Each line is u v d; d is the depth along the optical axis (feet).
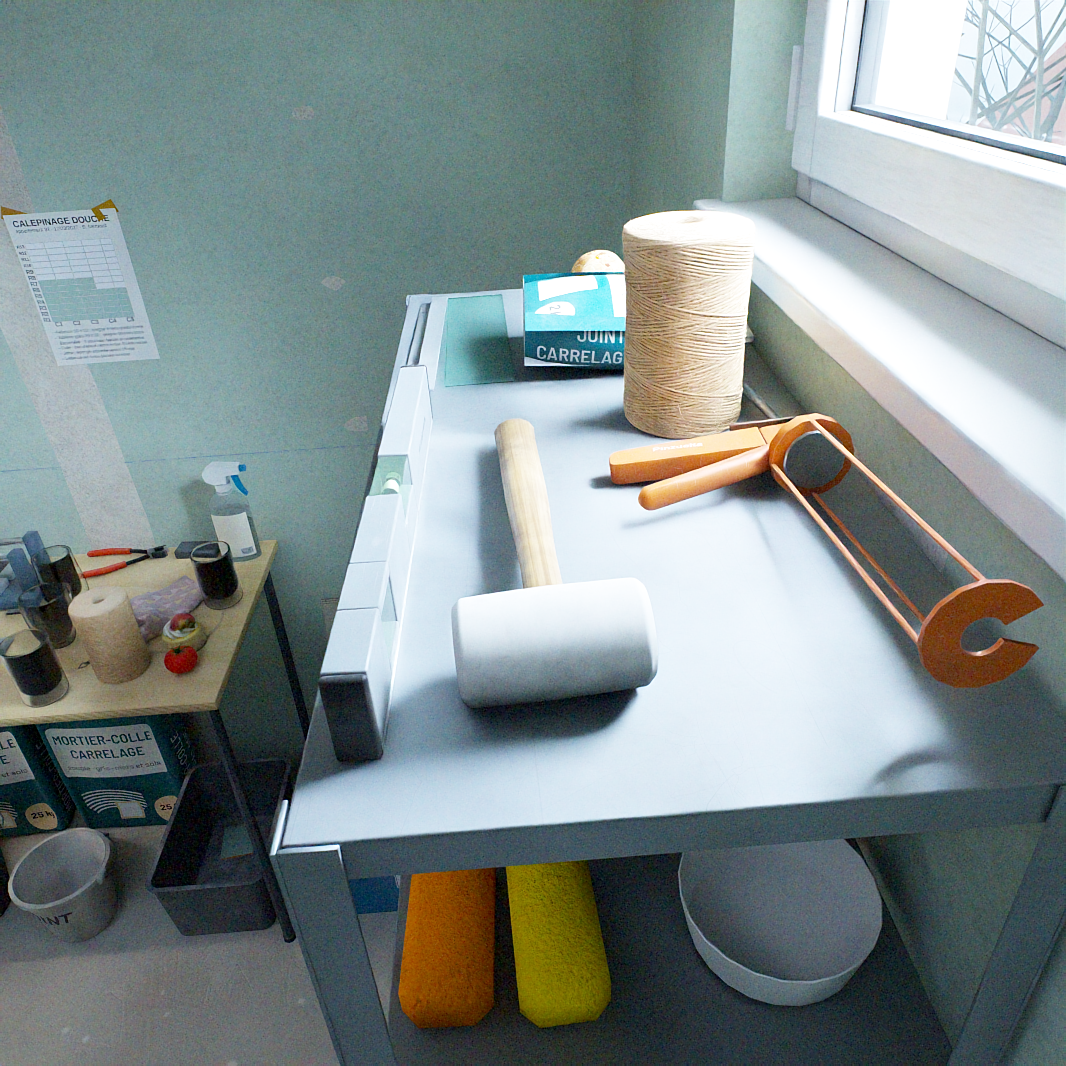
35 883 6.470
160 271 5.405
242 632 5.510
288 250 5.380
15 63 4.762
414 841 1.204
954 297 2.096
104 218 5.214
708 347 2.106
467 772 1.293
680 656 1.496
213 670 5.178
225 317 5.583
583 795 1.243
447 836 1.203
